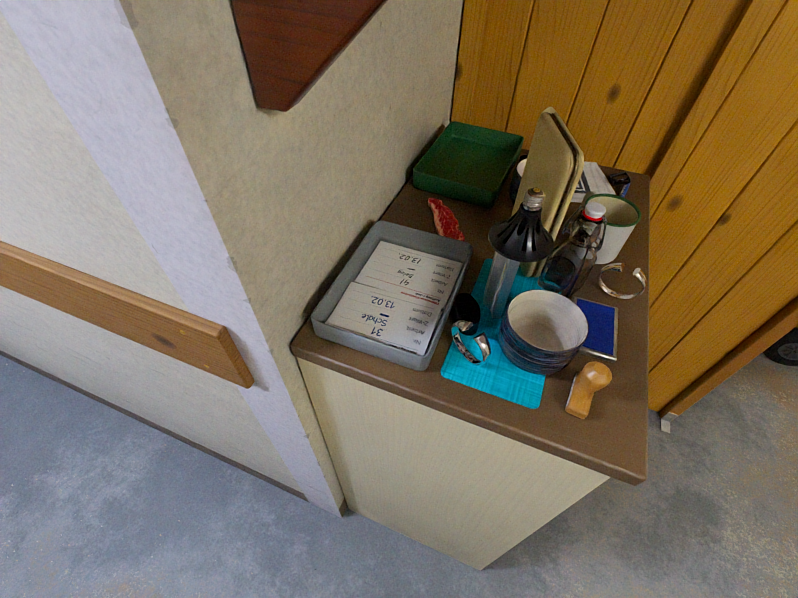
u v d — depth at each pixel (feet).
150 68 0.859
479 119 3.252
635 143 2.940
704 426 4.906
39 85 1.034
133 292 1.801
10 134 1.259
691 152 2.852
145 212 1.285
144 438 4.683
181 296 1.654
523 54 2.810
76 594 3.723
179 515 4.166
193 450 4.603
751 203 2.931
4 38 0.958
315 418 2.492
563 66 2.769
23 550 3.940
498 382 1.699
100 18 0.809
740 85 2.484
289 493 4.324
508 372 1.732
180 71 0.926
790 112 2.484
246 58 1.070
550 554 4.000
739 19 2.259
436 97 2.782
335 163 1.738
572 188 1.647
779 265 3.170
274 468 3.626
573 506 4.292
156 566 3.875
